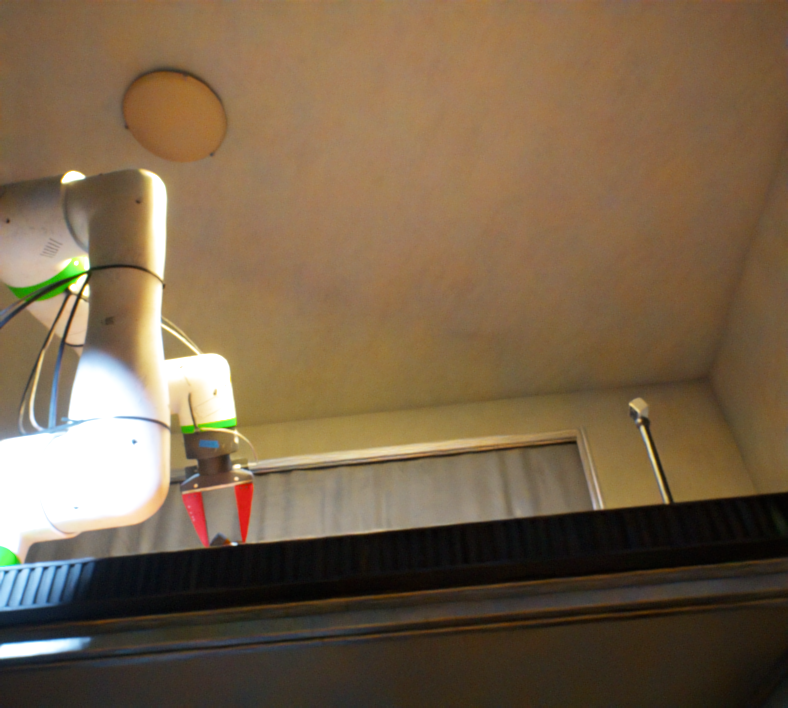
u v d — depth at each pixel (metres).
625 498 2.977
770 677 0.926
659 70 2.195
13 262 1.087
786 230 2.449
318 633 0.660
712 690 0.983
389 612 0.658
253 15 2.020
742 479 2.974
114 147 2.307
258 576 0.653
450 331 3.014
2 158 2.318
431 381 3.253
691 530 0.635
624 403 3.284
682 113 2.307
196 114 2.155
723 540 0.625
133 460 0.902
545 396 3.358
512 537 0.649
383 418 3.381
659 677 0.931
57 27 2.020
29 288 1.129
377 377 3.215
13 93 2.158
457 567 0.636
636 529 0.644
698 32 2.113
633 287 2.872
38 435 0.953
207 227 2.558
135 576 0.669
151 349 0.984
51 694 0.876
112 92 2.169
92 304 0.995
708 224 2.650
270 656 0.814
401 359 3.132
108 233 1.019
